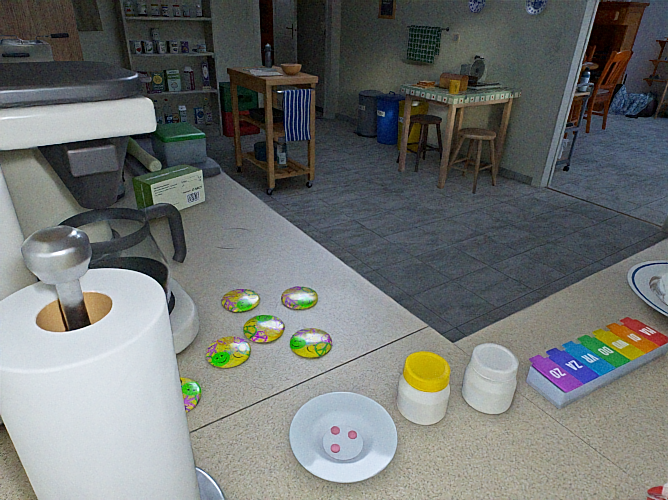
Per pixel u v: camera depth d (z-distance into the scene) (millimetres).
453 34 4193
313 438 455
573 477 441
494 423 497
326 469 422
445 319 2161
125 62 4411
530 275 2551
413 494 421
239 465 442
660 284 716
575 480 439
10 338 241
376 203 3432
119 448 261
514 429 490
